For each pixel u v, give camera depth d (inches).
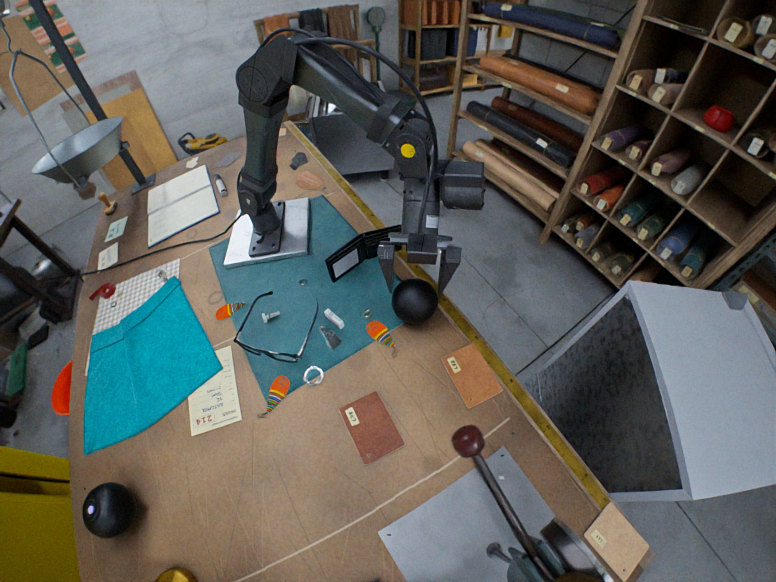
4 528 11.15
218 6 74.18
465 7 54.64
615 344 24.86
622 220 50.53
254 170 19.69
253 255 24.61
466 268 68.10
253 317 21.90
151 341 20.47
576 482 14.58
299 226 26.95
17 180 68.78
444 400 18.11
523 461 15.60
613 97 41.05
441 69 129.71
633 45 33.22
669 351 19.23
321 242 26.49
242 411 17.65
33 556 12.27
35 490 15.38
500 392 18.26
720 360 18.30
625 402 22.05
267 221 25.09
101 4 54.09
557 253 70.77
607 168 61.09
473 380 18.76
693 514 34.00
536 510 13.87
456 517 14.00
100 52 63.15
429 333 20.98
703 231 50.42
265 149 18.46
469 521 13.82
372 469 15.73
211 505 14.07
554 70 58.53
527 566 6.78
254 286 23.69
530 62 62.52
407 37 117.64
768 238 30.99
